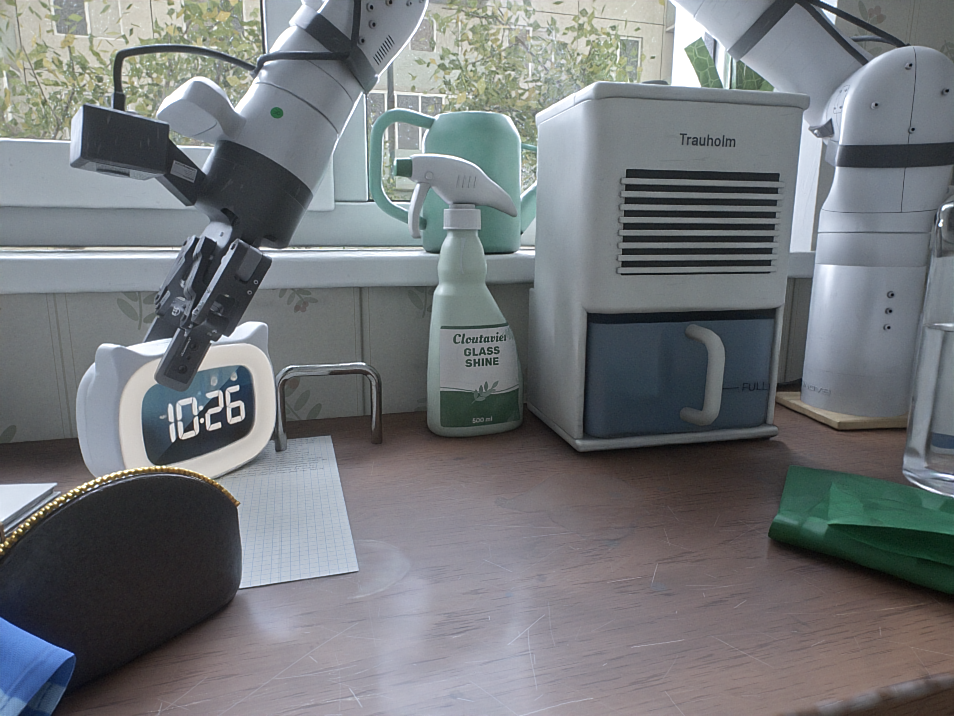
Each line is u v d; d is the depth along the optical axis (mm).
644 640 279
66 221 641
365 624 290
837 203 578
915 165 543
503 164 602
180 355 399
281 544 362
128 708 239
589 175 469
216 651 271
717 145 477
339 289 613
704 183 478
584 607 304
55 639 237
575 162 485
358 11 428
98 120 364
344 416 637
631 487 448
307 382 620
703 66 716
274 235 436
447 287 536
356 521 393
